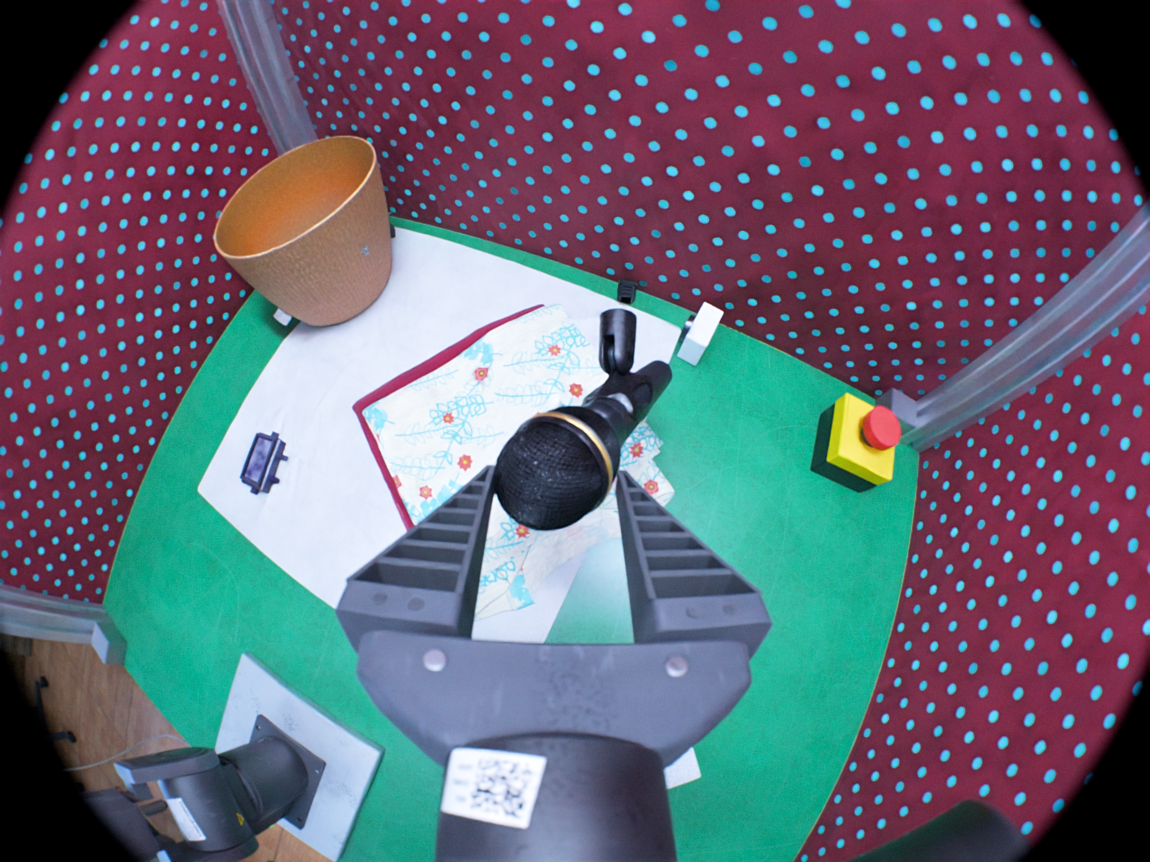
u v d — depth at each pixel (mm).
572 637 330
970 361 303
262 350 412
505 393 385
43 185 98
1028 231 169
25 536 157
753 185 284
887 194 228
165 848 74
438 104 310
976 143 150
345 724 283
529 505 170
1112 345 136
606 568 352
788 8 147
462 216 450
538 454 172
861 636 332
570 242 430
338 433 381
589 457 179
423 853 241
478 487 179
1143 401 100
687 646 104
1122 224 91
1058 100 76
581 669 97
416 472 348
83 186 146
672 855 58
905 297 295
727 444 397
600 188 350
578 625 334
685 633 116
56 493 207
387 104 320
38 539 177
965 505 298
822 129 214
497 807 60
